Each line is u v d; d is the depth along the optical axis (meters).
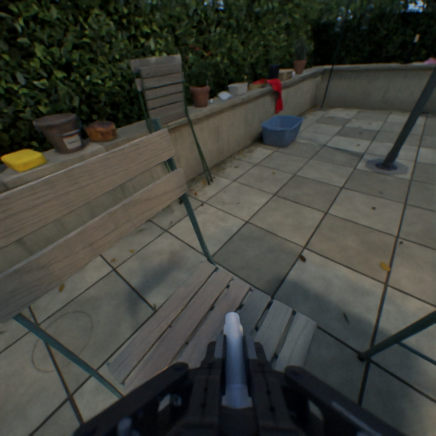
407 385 0.708
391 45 3.053
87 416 0.705
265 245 1.240
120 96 1.539
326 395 0.092
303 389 0.098
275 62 2.885
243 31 2.398
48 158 1.099
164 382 0.103
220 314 0.475
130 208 0.389
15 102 1.220
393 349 0.788
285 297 0.978
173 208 1.599
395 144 1.706
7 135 1.223
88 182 0.328
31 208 0.279
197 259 1.196
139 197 0.400
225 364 0.140
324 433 0.088
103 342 0.882
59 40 1.295
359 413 0.082
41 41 1.238
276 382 0.094
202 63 1.590
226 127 2.041
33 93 1.225
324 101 3.617
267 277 1.070
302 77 2.858
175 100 1.423
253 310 0.477
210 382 0.095
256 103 2.284
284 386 0.105
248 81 2.644
